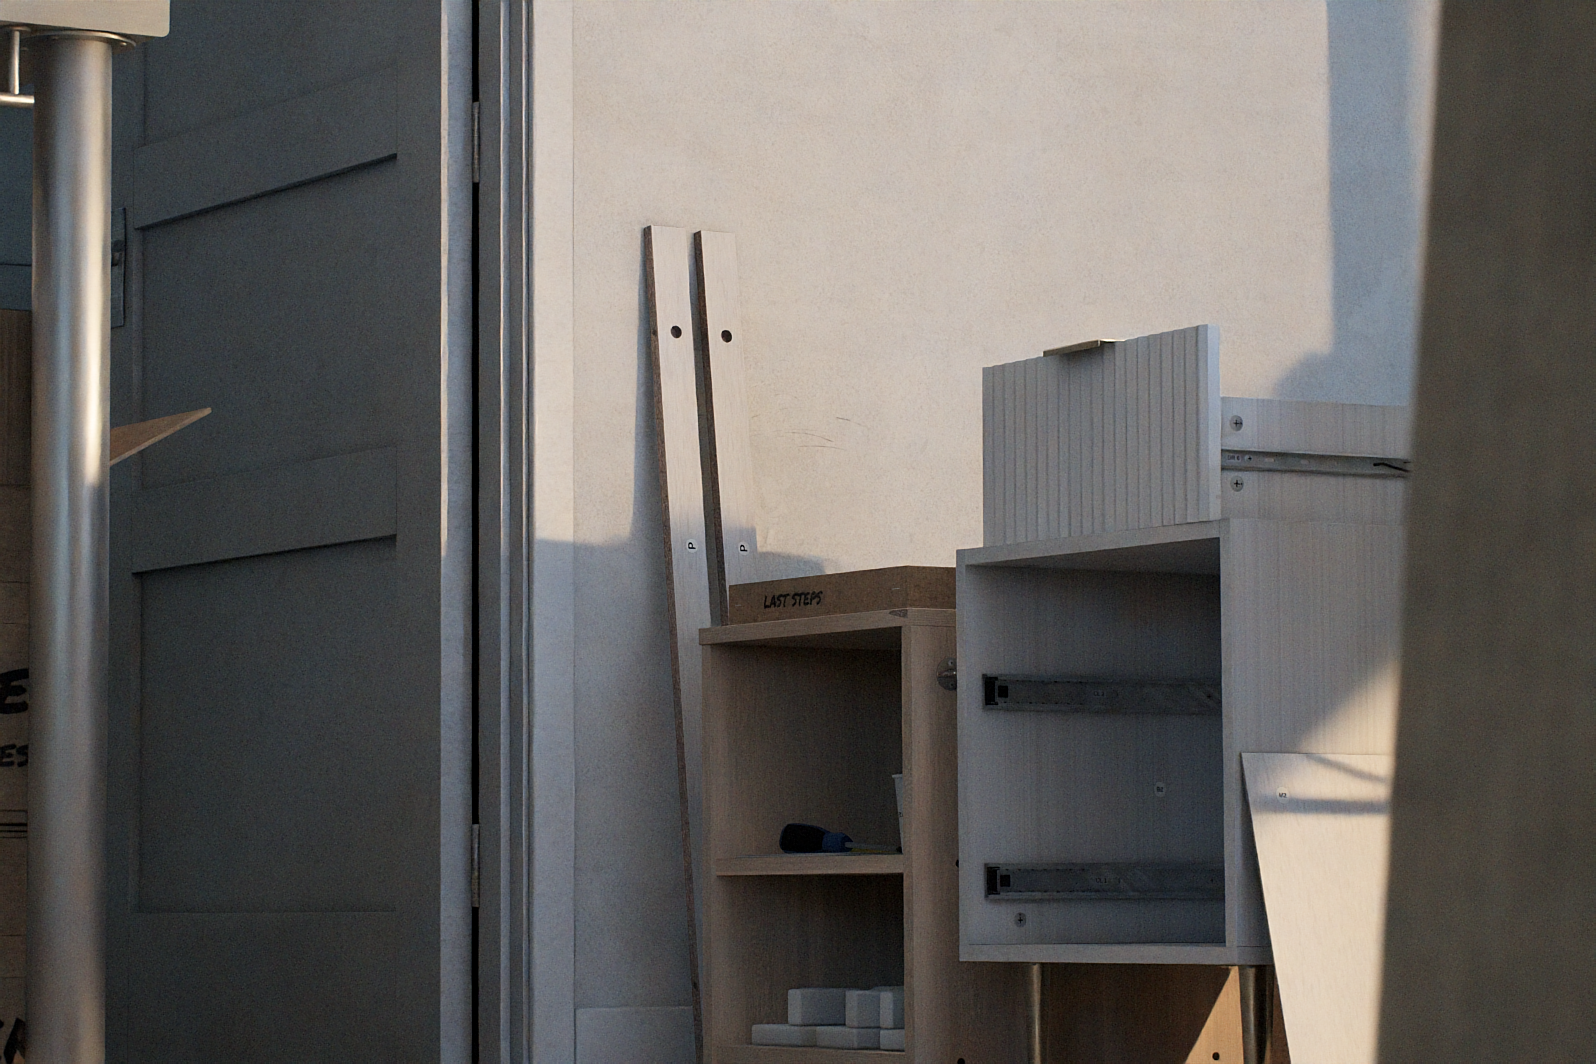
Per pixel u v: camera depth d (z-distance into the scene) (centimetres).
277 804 557.9
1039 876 471.8
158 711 586.5
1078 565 472.1
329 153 550.5
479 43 530.3
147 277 594.4
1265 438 441.8
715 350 528.6
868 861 481.4
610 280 525.8
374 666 538.8
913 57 550.0
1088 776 476.5
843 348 541.8
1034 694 473.1
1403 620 57.7
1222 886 484.1
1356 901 435.0
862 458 542.1
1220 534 435.9
